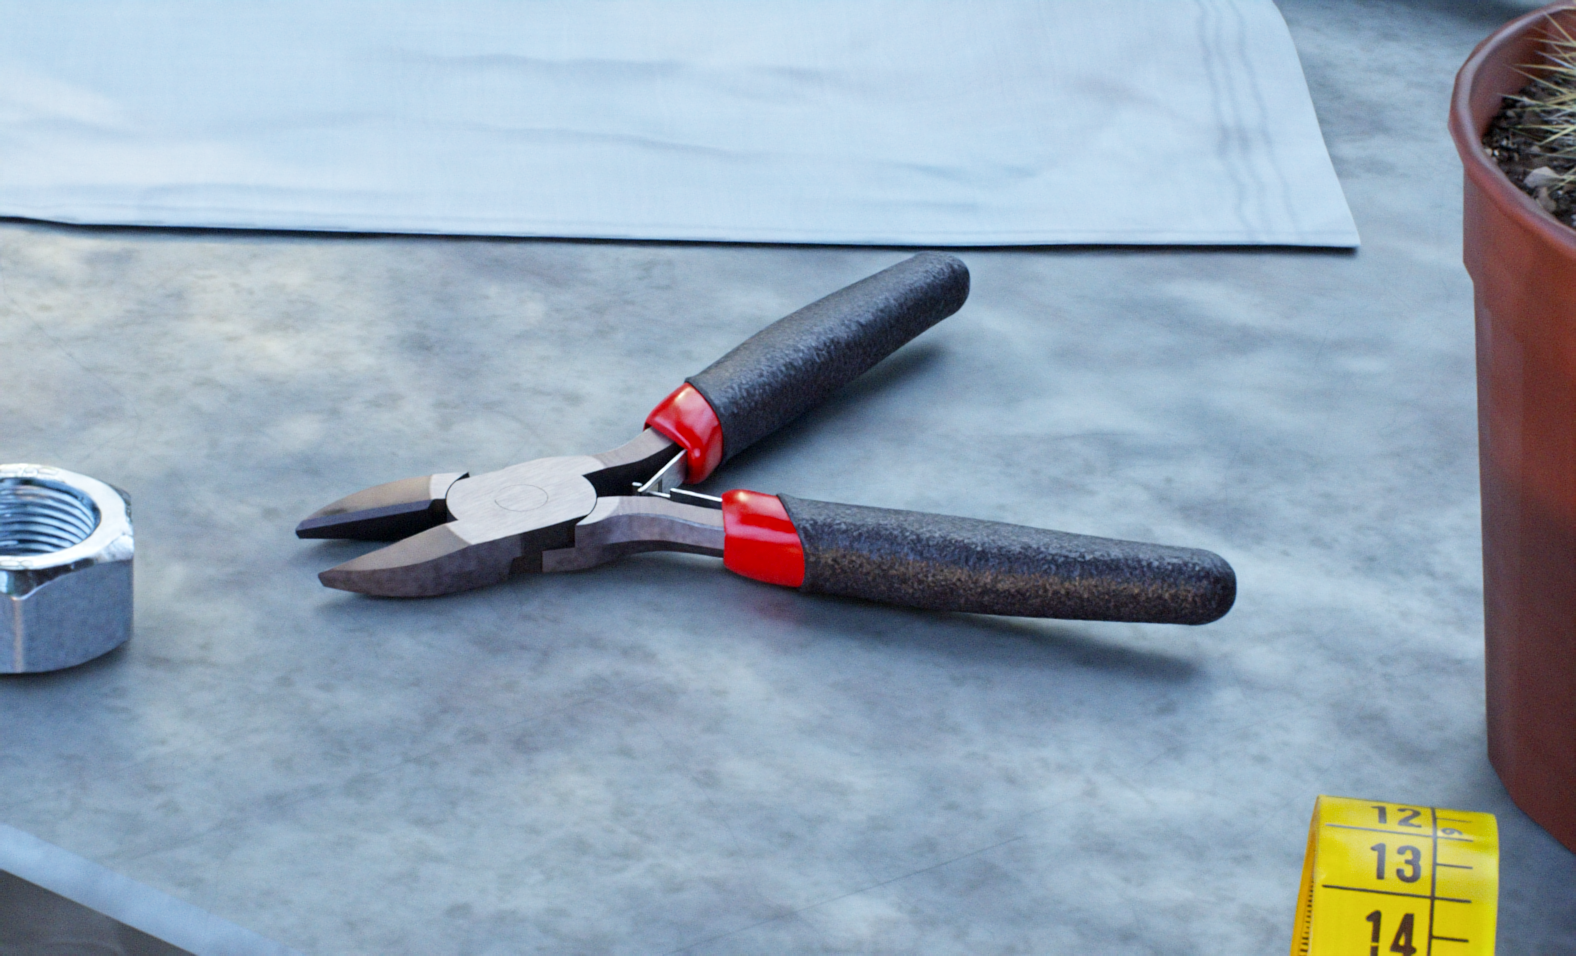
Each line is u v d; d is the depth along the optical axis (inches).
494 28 33.28
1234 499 27.93
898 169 31.59
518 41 33.11
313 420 28.10
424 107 32.02
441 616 26.15
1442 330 30.13
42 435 27.72
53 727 24.87
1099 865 24.32
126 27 32.88
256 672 25.50
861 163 31.64
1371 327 30.10
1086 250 30.85
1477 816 20.37
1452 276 30.85
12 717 24.93
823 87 32.64
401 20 33.28
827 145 31.87
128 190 30.57
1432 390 29.36
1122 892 24.10
